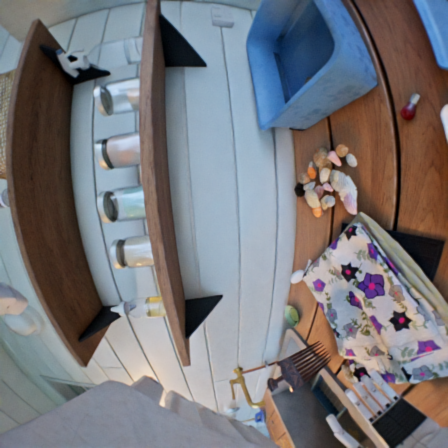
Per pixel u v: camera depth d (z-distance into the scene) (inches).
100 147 8.59
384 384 5.06
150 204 8.14
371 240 7.82
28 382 16.87
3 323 13.67
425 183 4.17
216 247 17.39
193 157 14.46
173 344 20.77
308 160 13.79
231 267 18.38
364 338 8.10
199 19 8.92
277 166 16.21
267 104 12.29
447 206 3.18
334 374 11.26
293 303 19.75
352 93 5.96
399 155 5.60
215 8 7.80
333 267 11.44
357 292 8.77
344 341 10.11
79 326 11.44
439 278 3.78
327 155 10.55
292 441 14.85
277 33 8.13
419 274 4.83
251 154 15.35
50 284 9.05
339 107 7.94
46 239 9.14
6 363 13.69
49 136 8.22
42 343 16.26
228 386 26.11
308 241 16.09
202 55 11.00
